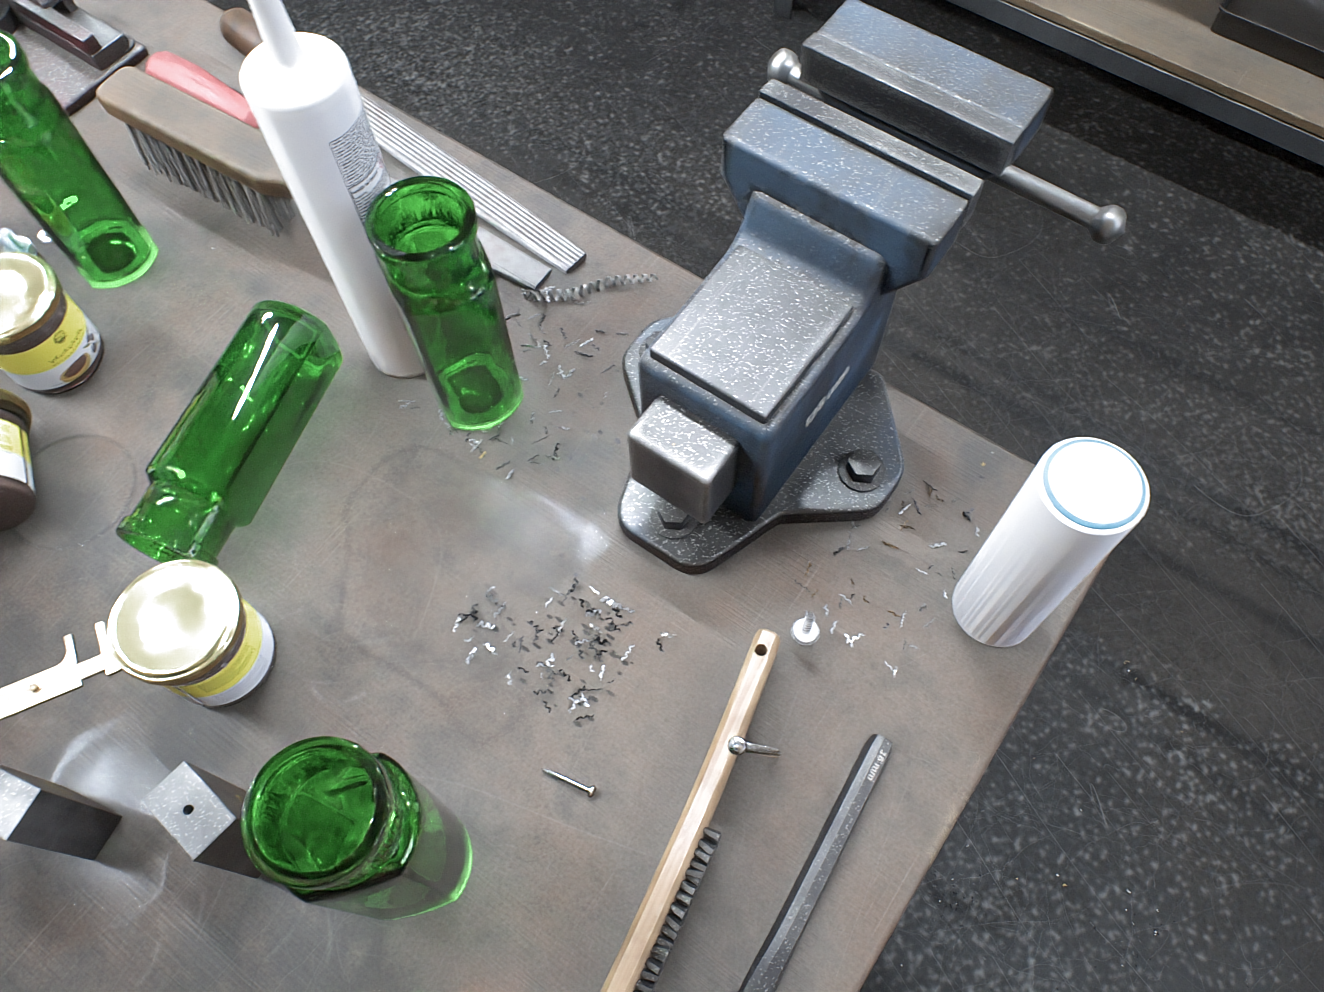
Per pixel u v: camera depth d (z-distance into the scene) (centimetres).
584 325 68.1
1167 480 158.5
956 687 57.0
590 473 63.2
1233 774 138.8
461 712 56.7
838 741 55.8
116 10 82.2
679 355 51.7
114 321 68.7
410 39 203.7
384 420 65.1
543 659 58.0
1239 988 127.4
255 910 52.4
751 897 52.3
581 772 55.2
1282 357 168.1
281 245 71.4
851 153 51.4
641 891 52.5
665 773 55.1
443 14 206.7
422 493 62.7
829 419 61.3
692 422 53.1
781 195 52.8
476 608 59.4
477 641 58.5
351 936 51.8
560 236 70.7
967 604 56.3
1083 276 175.9
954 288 175.1
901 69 54.0
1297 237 179.0
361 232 54.0
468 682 57.5
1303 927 130.3
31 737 56.4
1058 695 143.9
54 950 51.7
